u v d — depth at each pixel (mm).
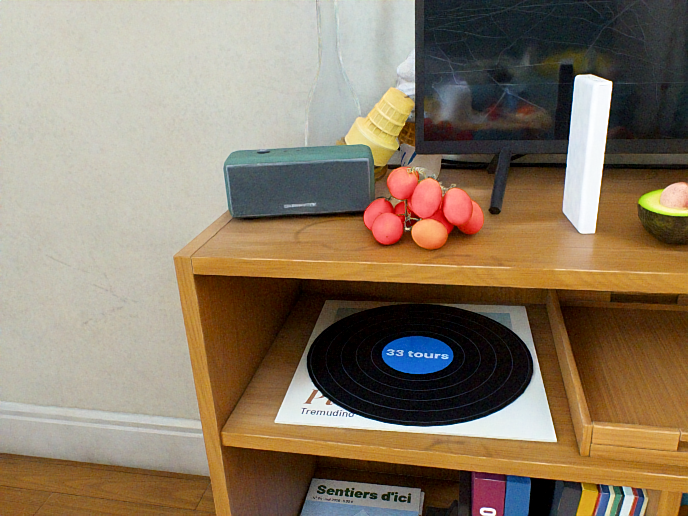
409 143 777
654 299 905
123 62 960
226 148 981
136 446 1261
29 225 1119
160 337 1157
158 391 1211
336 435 678
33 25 967
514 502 682
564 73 672
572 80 673
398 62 876
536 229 628
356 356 819
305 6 872
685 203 549
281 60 909
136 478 1257
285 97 929
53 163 1058
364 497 1067
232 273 605
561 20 653
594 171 584
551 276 539
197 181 1014
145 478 1256
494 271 548
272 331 873
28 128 1041
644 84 660
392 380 763
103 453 1289
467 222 593
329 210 683
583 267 535
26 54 989
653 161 857
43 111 1023
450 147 729
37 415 1291
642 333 831
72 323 1188
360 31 870
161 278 1105
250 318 782
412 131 763
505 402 710
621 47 651
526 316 902
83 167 1049
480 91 697
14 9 963
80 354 1215
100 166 1041
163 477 1256
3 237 1142
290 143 956
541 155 885
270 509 890
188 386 1190
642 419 665
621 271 524
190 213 1040
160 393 1212
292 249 611
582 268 533
